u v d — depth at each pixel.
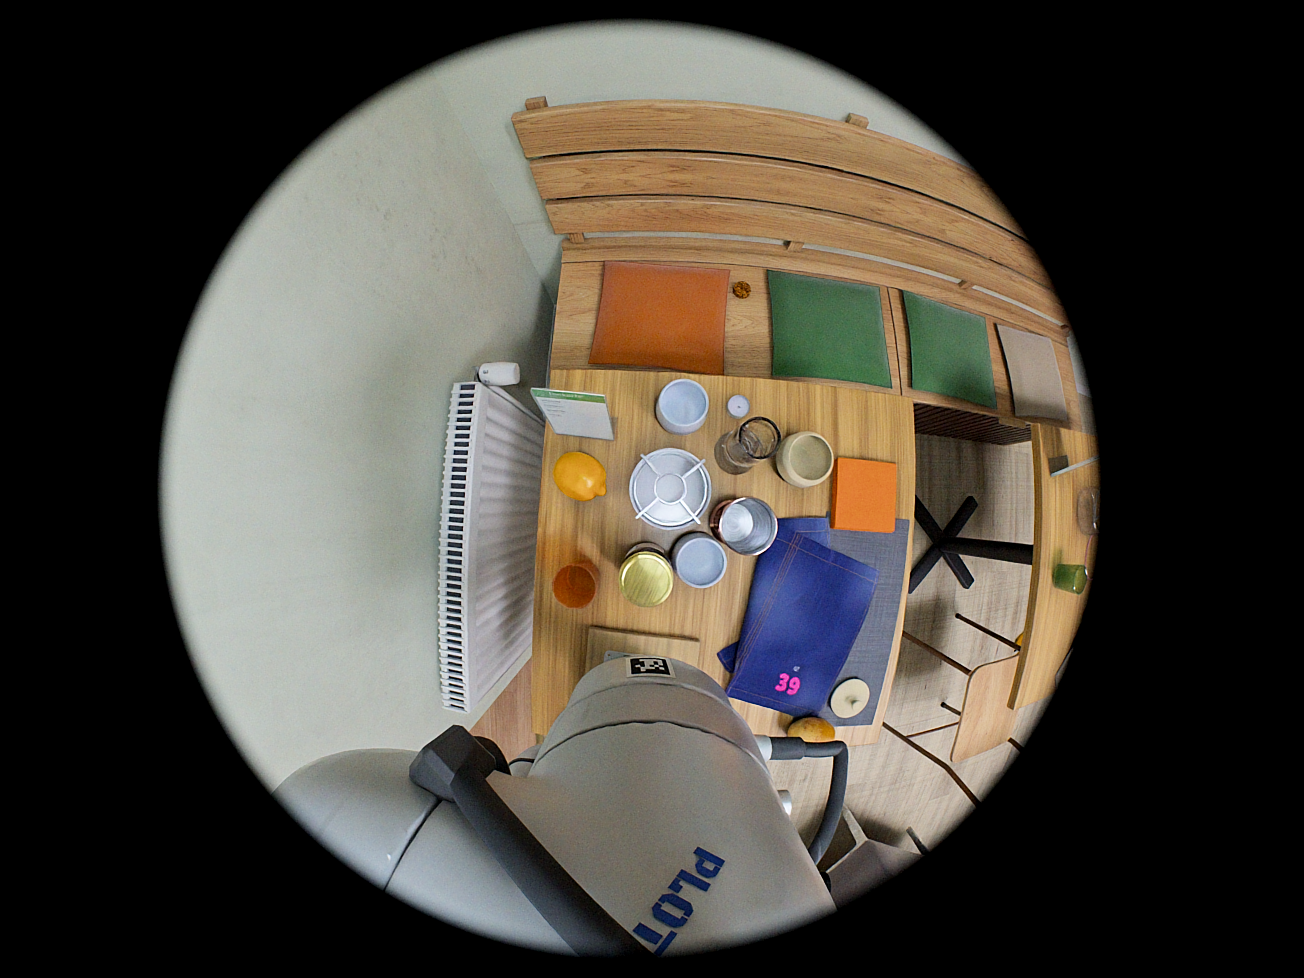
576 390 0.603
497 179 0.674
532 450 0.943
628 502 0.587
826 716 0.539
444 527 0.614
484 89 0.424
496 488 0.721
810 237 0.762
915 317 0.808
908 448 0.553
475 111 0.473
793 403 0.573
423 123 0.401
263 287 0.247
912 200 0.545
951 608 1.199
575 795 0.056
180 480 0.187
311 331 0.330
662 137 0.529
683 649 0.555
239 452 0.255
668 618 0.573
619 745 0.072
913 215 0.587
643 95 0.461
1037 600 0.507
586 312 0.910
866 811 1.170
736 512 0.561
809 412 0.570
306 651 0.336
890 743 1.187
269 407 0.288
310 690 0.331
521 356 1.026
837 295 0.822
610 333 0.862
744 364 0.871
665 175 0.630
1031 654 0.500
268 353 0.275
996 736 0.736
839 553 0.547
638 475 0.528
